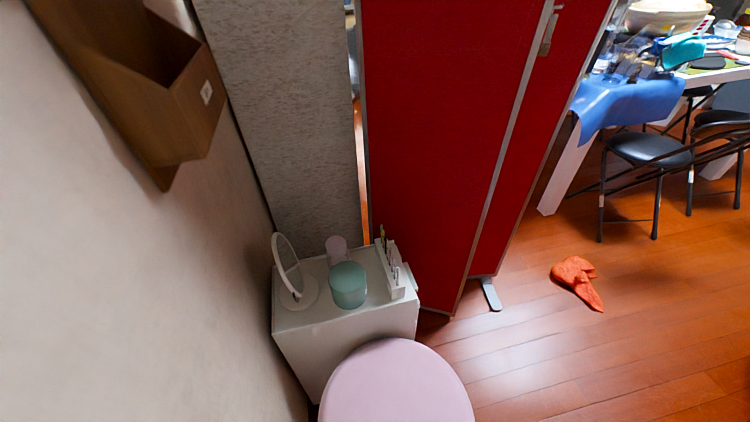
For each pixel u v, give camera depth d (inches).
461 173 30.02
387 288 28.26
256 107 28.24
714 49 58.21
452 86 24.72
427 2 21.42
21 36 8.38
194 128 12.16
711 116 59.36
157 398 10.80
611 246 58.45
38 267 7.52
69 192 8.80
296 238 40.98
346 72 28.10
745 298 49.50
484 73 23.33
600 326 46.77
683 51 46.07
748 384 40.39
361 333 28.83
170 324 12.35
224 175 23.16
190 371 13.17
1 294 6.64
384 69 25.51
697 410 38.53
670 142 53.04
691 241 58.63
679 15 52.39
